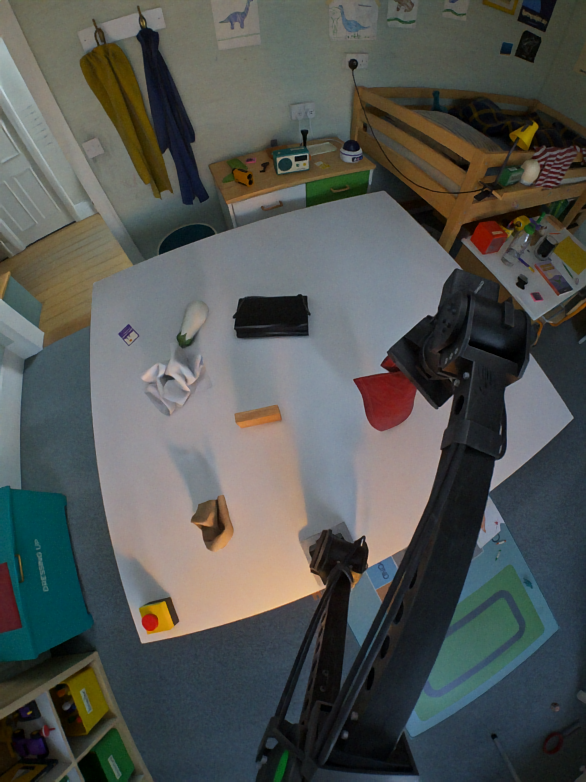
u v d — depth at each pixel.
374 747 0.086
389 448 0.715
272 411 0.704
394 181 2.055
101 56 0.674
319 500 0.653
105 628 0.916
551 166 1.033
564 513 1.180
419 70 1.307
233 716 0.743
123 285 1.016
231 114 1.207
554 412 0.739
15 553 0.749
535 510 1.213
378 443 0.723
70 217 2.546
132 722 0.660
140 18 0.649
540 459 1.355
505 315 0.207
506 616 0.945
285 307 0.870
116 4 0.592
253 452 0.714
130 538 0.585
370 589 1.086
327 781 0.067
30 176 1.963
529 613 0.932
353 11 0.932
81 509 1.231
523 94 1.637
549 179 1.128
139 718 0.679
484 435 0.175
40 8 0.465
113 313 0.947
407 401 0.537
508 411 0.750
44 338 1.806
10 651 0.517
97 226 2.508
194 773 0.544
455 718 0.695
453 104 1.588
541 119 1.717
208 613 0.505
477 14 1.030
